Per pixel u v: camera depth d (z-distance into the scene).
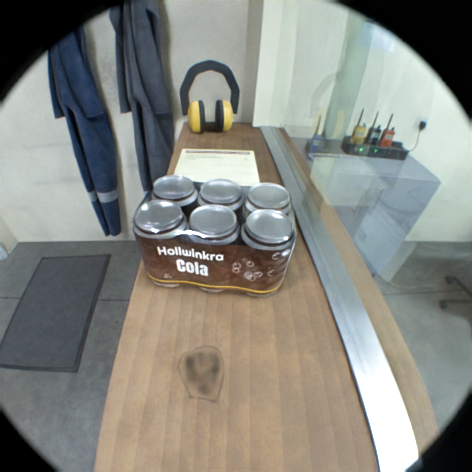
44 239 1.781
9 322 1.292
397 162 1.180
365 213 1.212
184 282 0.326
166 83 1.101
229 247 0.268
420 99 1.152
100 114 1.075
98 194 1.352
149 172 1.296
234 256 0.278
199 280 0.317
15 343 1.203
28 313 1.343
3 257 1.640
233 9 0.885
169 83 1.102
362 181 1.074
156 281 0.329
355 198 1.142
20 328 1.270
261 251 0.264
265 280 0.300
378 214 1.219
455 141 1.318
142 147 1.179
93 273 1.586
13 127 1.154
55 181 1.435
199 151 0.683
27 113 1.115
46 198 1.518
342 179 1.065
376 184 1.087
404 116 1.231
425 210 1.737
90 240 1.817
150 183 1.335
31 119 1.143
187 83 0.673
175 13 0.883
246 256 0.276
